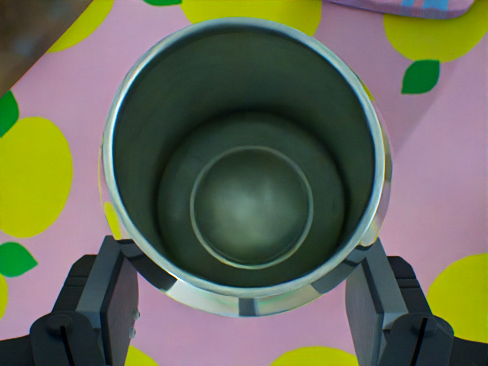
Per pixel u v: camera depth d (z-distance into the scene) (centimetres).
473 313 23.5
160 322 23.7
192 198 24.3
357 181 20.1
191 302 13.9
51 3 24.3
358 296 15.1
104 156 13.0
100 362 11.3
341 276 13.9
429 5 24.3
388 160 14.1
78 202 24.4
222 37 15.9
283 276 23.5
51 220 24.3
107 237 16.0
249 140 24.4
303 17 25.2
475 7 25.1
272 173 23.5
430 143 24.4
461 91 24.6
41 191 24.5
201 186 23.7
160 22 25.3
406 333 12.2
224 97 21.4
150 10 25.4
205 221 23.4
